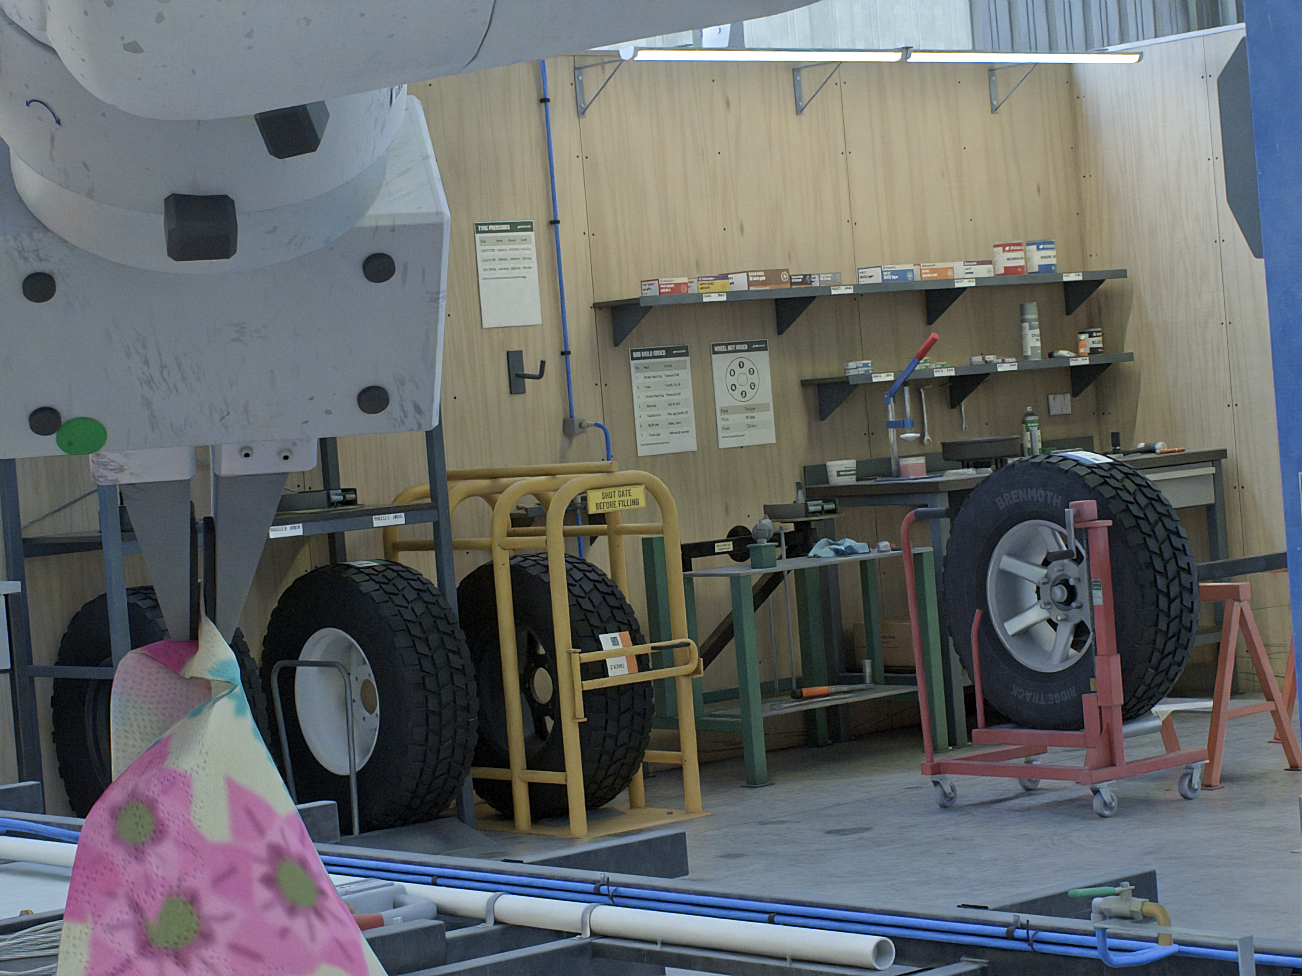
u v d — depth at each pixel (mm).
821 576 11129
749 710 10078
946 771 9200
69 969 615
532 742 9760
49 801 9233
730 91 10992
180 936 636
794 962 4280
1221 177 11560
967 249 11701
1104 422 12089
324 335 600
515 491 9469
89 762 9070
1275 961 3765
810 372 11184
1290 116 5627
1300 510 5679
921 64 11584
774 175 11108
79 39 437
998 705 9242
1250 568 9646
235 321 593
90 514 9352
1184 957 3894
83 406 599
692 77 10885
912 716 11442
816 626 10815
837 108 11310
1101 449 12112
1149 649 8832
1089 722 8847
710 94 10934
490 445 10287
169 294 586
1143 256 11875
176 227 546
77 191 556
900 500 10805
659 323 10754
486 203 10310
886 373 11071
